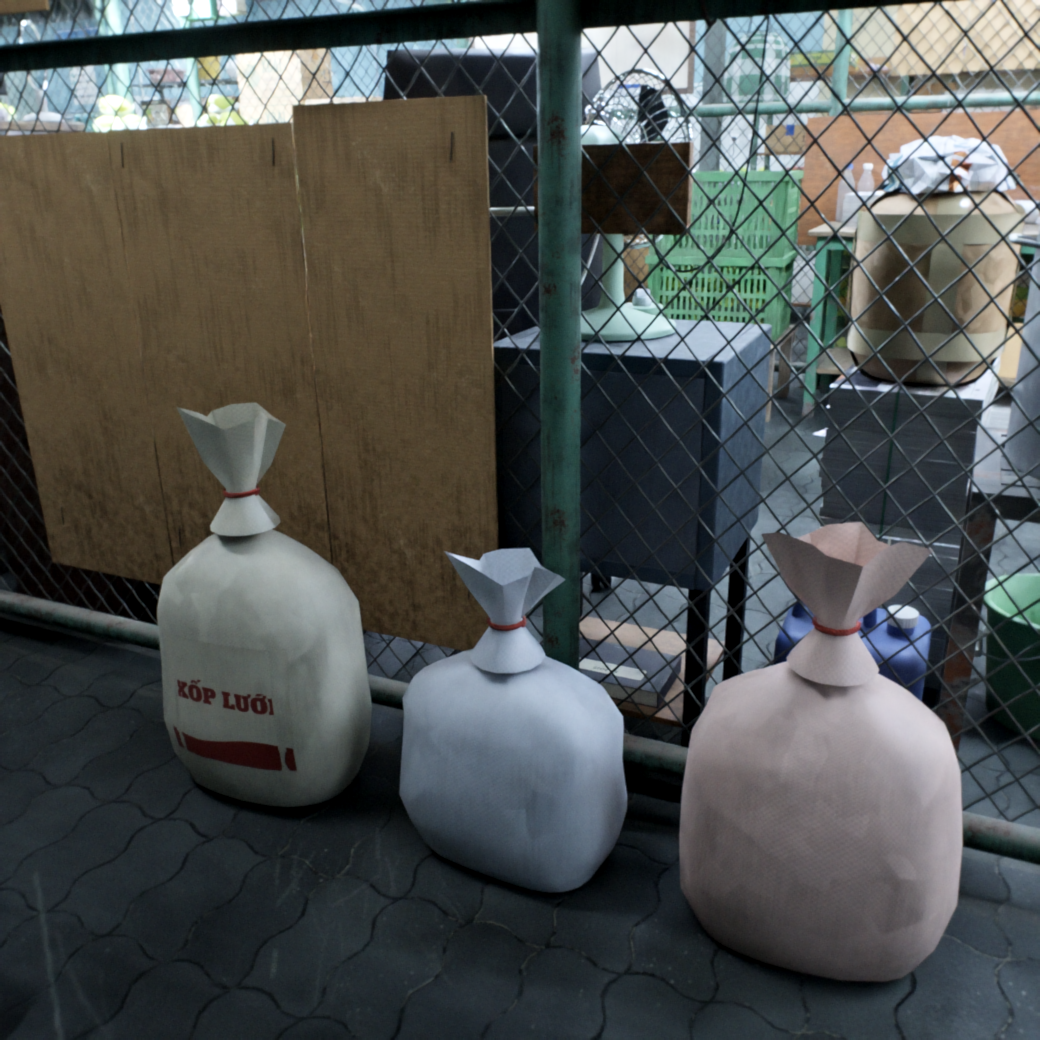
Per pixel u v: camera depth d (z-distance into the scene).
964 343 1.688
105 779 1.677
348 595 1.541
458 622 1.683
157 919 1.364
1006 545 2.595
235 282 1.646
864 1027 1.175
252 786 1.554
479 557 1.620
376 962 1.284
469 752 1.337
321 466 1.698
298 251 1.573
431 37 1.365
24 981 1.264
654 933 1.323
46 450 1.987
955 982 1.236
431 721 1.372
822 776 1.130
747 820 1.170
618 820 1.385
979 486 1.331
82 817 1.581
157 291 1.725
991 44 3.730
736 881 1.202
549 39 1.247
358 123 1.454
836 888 1.153
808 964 1.221
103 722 1.849
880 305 1.722
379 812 1.579
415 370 1.553
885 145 3.929
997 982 1.235
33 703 1.920
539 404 1.513
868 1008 1.201
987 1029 1.169
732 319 3.841
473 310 1.475
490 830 1.360
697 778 1.213
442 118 1.396
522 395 1.520
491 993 1.233
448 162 1.414
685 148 1.291
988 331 1.691
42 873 1.457
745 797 1.164
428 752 1.382
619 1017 1.195
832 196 4.073
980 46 3.747
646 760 1.558
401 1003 1.221
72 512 2.016
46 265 1.818
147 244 1.700
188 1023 1.198
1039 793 1.595
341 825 1.550
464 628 1.682
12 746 1.778
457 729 1.345
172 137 1.604
